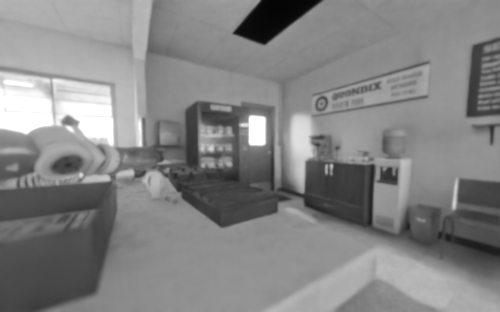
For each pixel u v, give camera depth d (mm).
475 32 2016
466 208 2117
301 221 312
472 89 2039
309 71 3879
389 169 2522
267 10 2091
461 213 1883
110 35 2617
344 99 3250
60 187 324
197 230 279
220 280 174
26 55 2378
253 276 180
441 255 1874
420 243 2208
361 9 2128
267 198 333
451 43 2169
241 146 3173
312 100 3825
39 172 280
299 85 4144
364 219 2631
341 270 191
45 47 2462
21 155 253
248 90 4137
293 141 4361
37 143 281
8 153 243
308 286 167
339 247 231
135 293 159
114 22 2344
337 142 3423
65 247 146
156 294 158
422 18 2279
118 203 413
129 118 2995
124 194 491
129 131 3004
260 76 4151
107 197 244
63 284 146
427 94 2338
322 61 3412
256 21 2274
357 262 206
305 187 3500
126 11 2154
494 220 1704
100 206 203
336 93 3373
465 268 1755
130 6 2077
